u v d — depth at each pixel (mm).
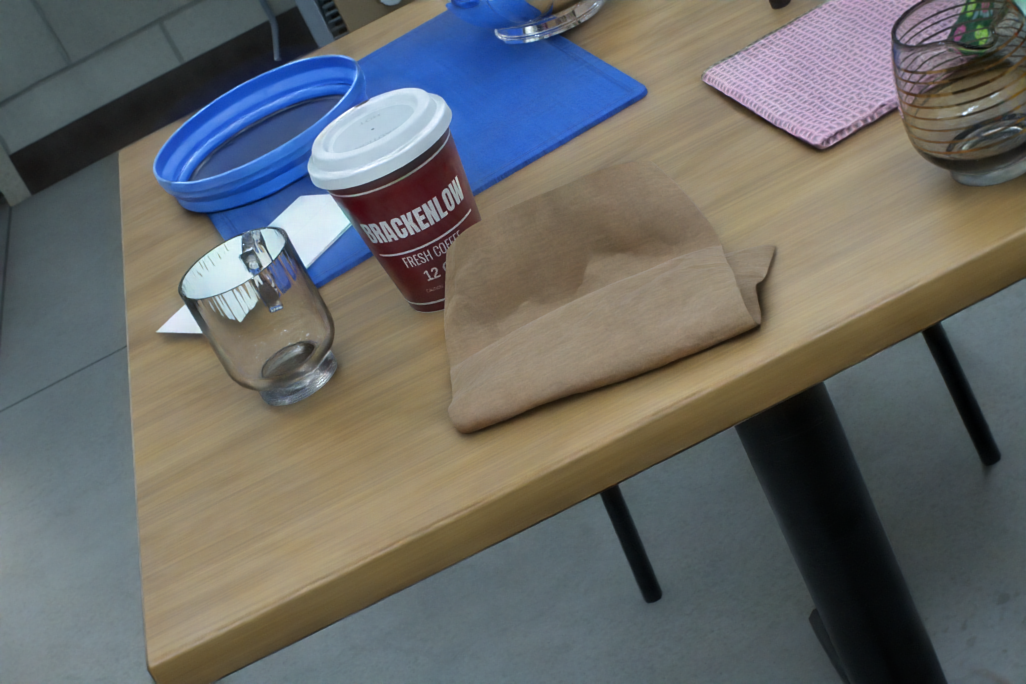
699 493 2305
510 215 1176
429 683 2225
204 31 4084
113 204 3899
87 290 3593
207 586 1104
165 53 4088
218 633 1065
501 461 1083
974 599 1960
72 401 3232
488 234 1184
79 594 2712
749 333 1083
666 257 1181
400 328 1258
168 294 1457
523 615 2256
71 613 2679
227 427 1248
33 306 3644
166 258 1515
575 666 2143
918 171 1148
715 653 2063
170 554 1150
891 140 1191
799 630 2036
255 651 1072
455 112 1498
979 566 1997
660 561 2231
